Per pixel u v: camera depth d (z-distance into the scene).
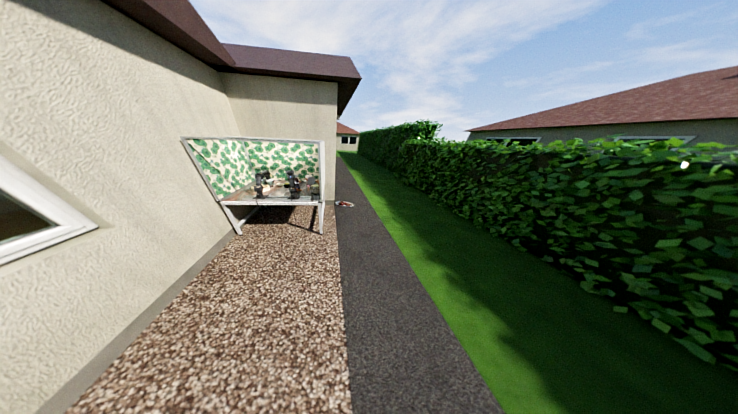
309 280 1.556
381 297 1.417
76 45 0.814
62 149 0.770
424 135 5.460
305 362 0.988
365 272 1.677
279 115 2.200
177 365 0.949
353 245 2.095
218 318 1.200
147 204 1.131
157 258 1.196
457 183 3.319
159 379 0.893
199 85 1.590
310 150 2.420
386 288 1.506
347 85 2.163
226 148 1.926
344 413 0.811
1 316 0.626
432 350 1.071
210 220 1.734
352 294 1.432
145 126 1.120
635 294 1.395
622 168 1.456
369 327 1.186
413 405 0.844
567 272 1.802
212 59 1.590
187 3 1.189
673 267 1.241
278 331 1.138
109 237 0.935
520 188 2.091
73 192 0.803
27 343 0.680
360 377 0.934
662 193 1.268
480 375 0.966
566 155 1.738
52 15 0.743
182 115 1.404
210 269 1.626
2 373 0.627
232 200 1.812
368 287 1.507
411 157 5.157
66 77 0.782
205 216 1.663
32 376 0.691
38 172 0.717
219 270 1.620
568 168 1.783
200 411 0.797
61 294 0.766
